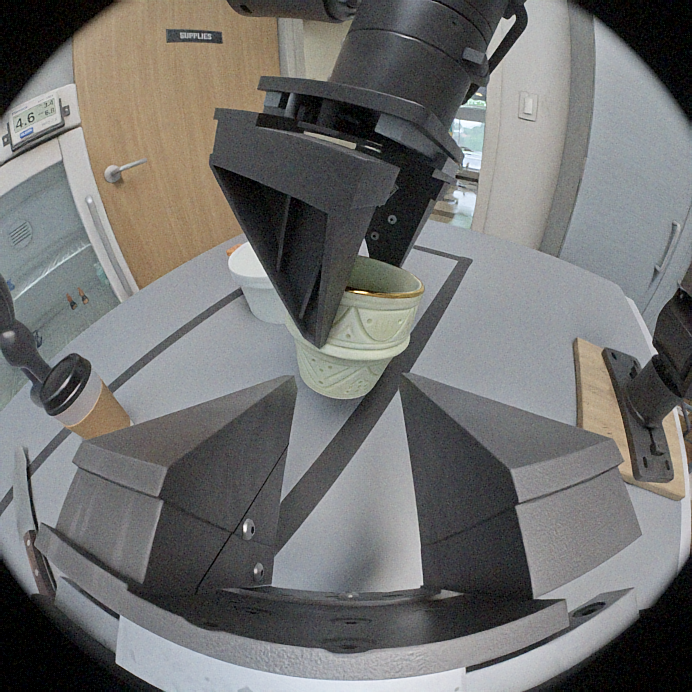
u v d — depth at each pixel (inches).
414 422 3.53
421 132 2.73
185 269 19.66
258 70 30.84
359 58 2.43
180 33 15.63
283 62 34.69
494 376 10.02
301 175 2.55
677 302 4.20
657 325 5.22
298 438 8.55
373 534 6.09
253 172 2.84
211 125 30.56
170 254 34.96
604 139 11.54
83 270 26.68
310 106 3.09
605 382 8.30
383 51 2.23
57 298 23.89
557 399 8.74
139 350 12.23
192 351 11.99
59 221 20.32
